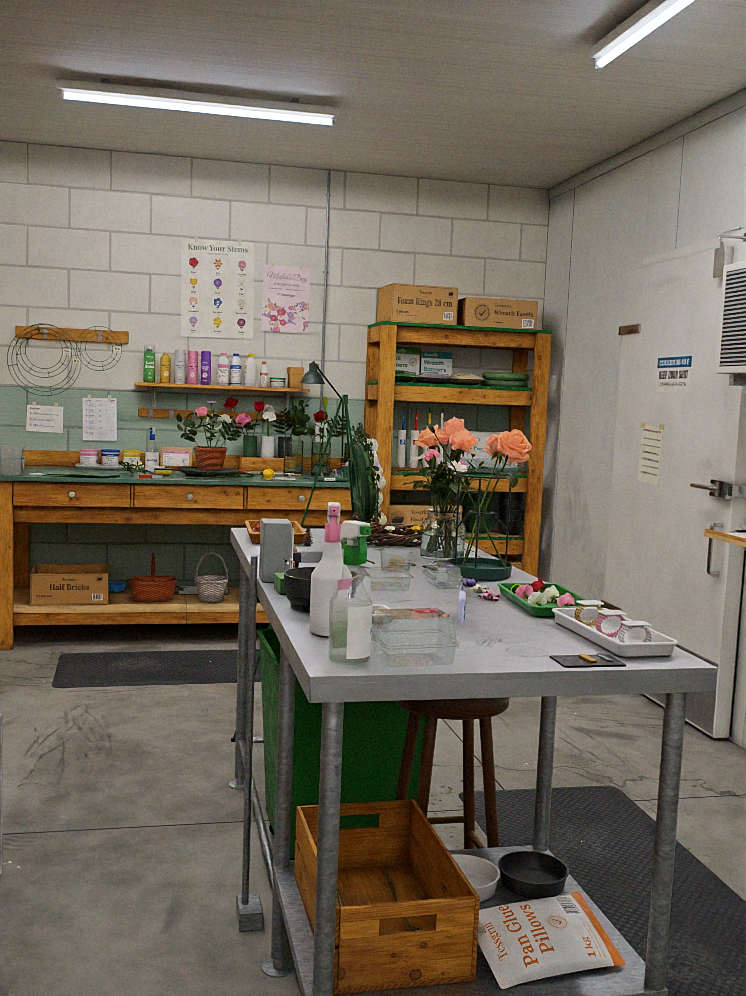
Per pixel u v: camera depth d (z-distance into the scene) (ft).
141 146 17.860
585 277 18.332
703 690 5.853
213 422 18.167
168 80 13.989
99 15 11.644
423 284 19.716
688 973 7.783
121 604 17.400
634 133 15.755
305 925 6.737
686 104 14.156
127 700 14.137
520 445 8.095
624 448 15.996
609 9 10.882
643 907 8.785
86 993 7.274
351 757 8.919
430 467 9.340
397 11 11.172
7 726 12.871
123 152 18.254
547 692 5.641
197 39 12.312
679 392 14.337
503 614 7.095
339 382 19.584
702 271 13.784
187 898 8.692
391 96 14.324
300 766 8.813
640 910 8.731
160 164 18.412
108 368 18.630
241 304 18.990
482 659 5.831
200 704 14.086
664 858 6.053
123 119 16.112
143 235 18.494
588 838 10.144
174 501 16.822
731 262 13.055
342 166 18.799
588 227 18.239
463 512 20.438
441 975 6.108
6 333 18.183
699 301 13.848
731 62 12.383
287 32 11.953
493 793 8.133
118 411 18.759
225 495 16.993
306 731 8.771
